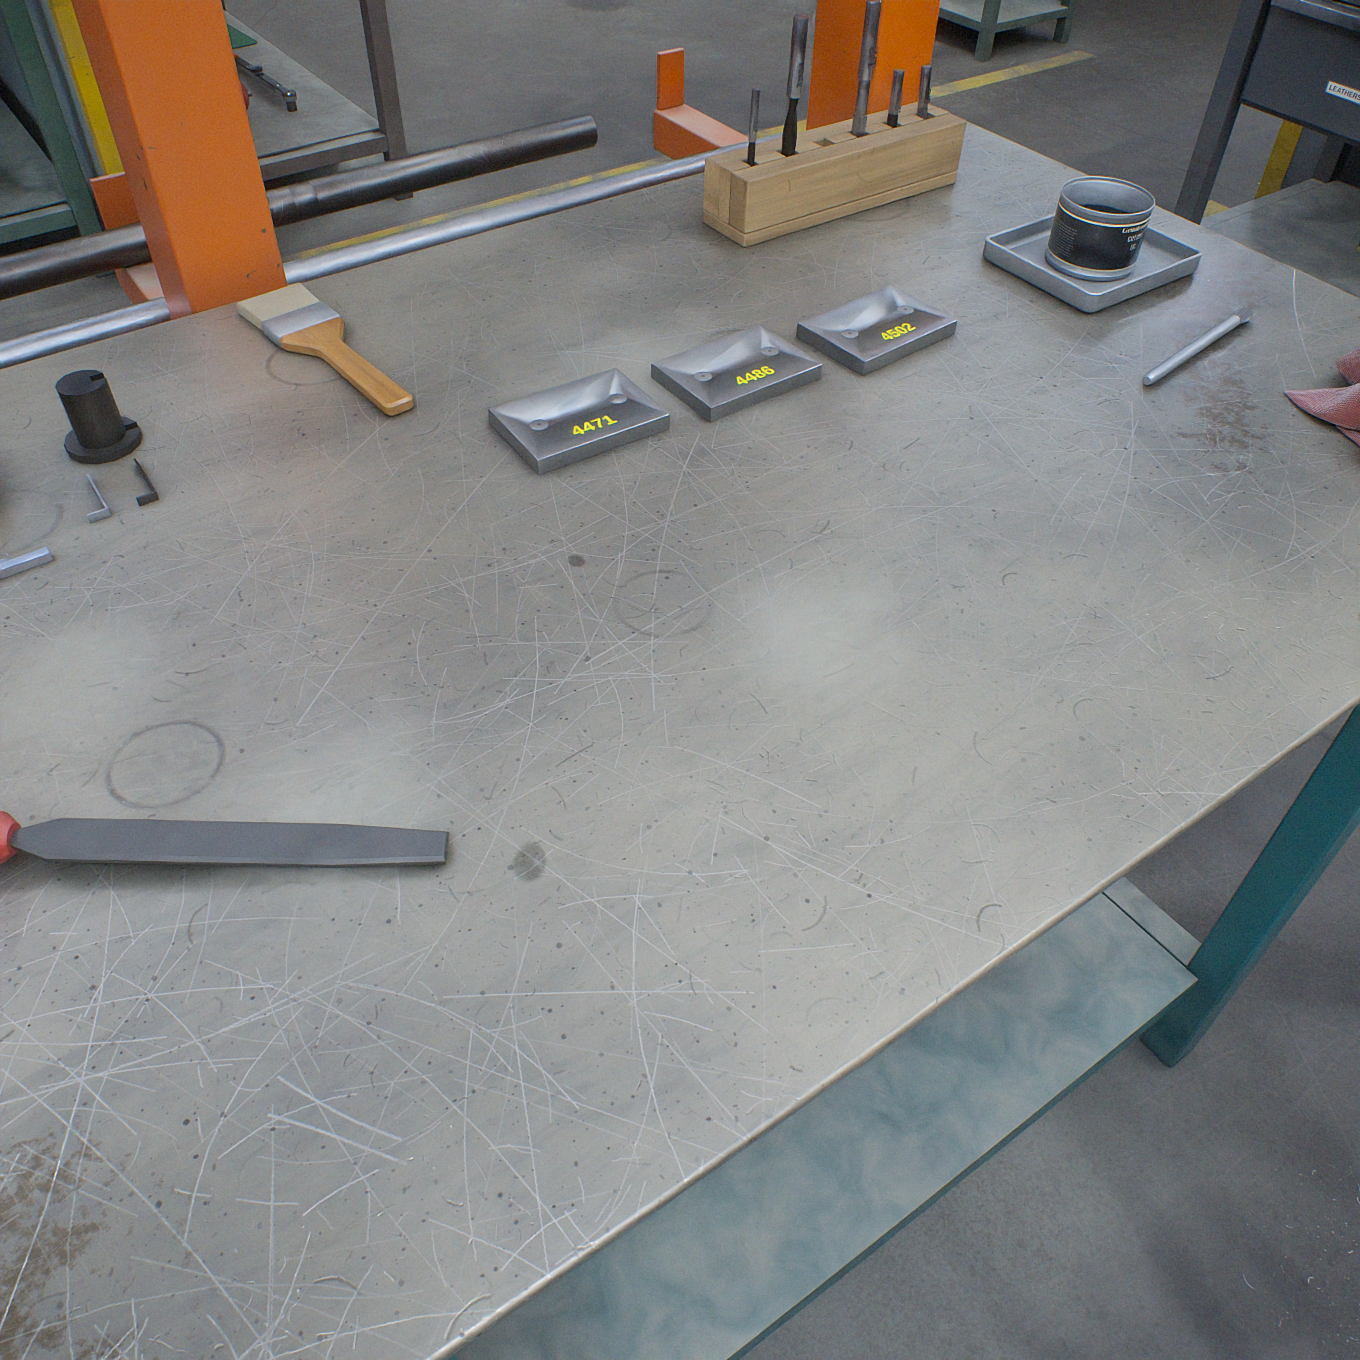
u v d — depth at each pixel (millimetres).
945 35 4187
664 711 593
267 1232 412
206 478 727
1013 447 764
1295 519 715
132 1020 469
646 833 539
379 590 655
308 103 3131
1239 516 716
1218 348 860
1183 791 561
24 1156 429
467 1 4388
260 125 3017
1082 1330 1206
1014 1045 1239
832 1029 471
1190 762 575
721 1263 1081
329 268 1132
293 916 505
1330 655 630
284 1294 398
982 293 913
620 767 567
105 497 712
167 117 800
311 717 587
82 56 2382
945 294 911
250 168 854
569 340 851
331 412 781
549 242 963
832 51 1180
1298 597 663
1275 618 650
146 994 477
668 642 629
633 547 685
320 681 604
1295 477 746
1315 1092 1393
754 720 590
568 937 500
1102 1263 1253
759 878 523
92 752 568
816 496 723
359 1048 462
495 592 655
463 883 518
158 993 478
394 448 752
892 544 691
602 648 625
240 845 516
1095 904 1366
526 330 861
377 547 682
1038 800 556
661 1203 424
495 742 577
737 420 781
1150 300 911
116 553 675
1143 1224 1283
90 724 581
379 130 3049
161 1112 442
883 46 1130
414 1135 438
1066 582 669
